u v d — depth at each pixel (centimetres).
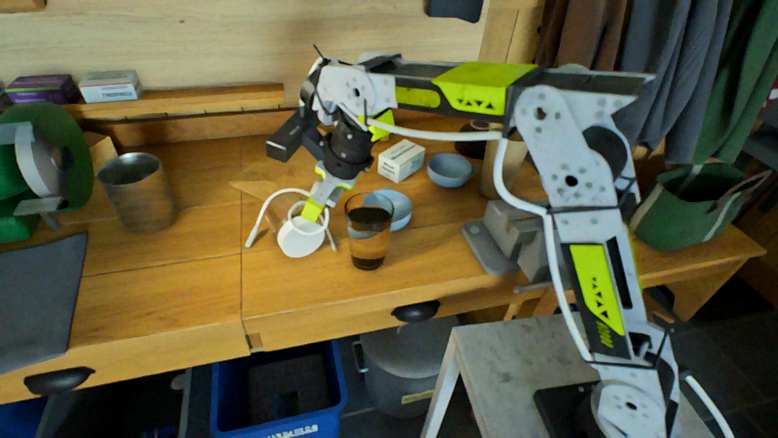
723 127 116.1
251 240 73.1
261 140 100.7
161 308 62.7
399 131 42.6
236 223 77.8
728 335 168.4
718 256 138.1
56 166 68.9
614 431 44.6
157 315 61.7
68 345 57.5
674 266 133.8
